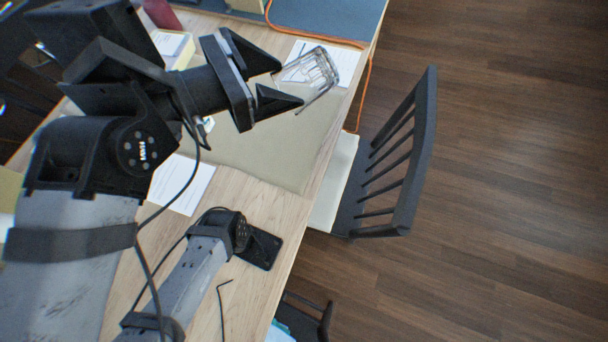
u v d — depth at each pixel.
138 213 0.570
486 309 1.050
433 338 1.030
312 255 1.198
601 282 1.049
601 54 1.467
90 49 0.169
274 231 0.524
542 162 1.261
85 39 0.171
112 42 0.176
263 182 0.569
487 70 1.504
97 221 0.167
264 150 0.597
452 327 1.038
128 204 0.190
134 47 0.194
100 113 0.206
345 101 0.632
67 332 0.152
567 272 1.073
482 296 1.069
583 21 1.570
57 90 1.794
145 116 0.195
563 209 1.169
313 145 0.589
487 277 1.094
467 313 1.051
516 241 1.137
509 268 1.099
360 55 0.685
